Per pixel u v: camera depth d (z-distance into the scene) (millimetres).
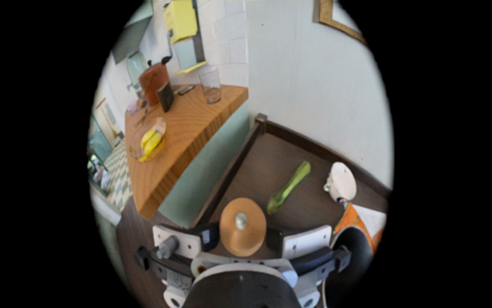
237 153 291
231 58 338
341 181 226
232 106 331
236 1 195
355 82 153
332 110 246
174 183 210
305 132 351
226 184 266
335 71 182
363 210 169
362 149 216
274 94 346
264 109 406
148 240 805
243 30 253
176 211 231
